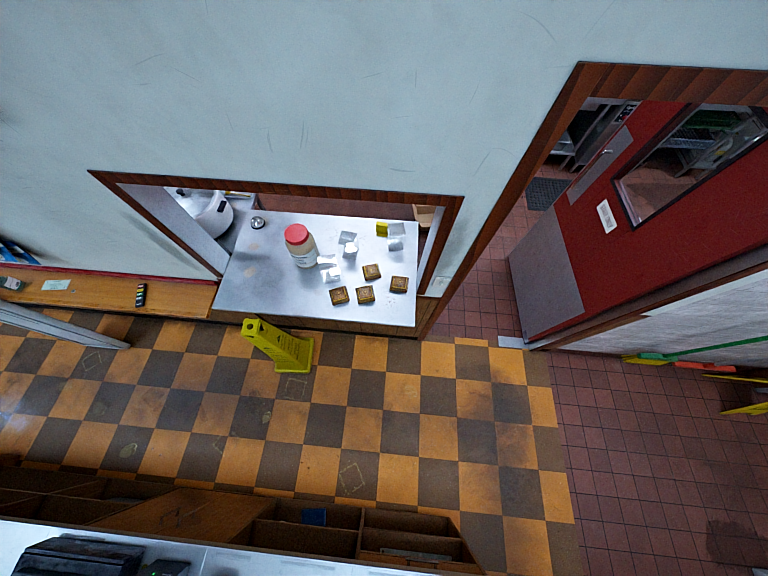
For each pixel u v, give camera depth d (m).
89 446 2.059
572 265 1.812
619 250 1.455
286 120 0.622
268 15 0.454
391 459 2.024
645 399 2.203
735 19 0.407
